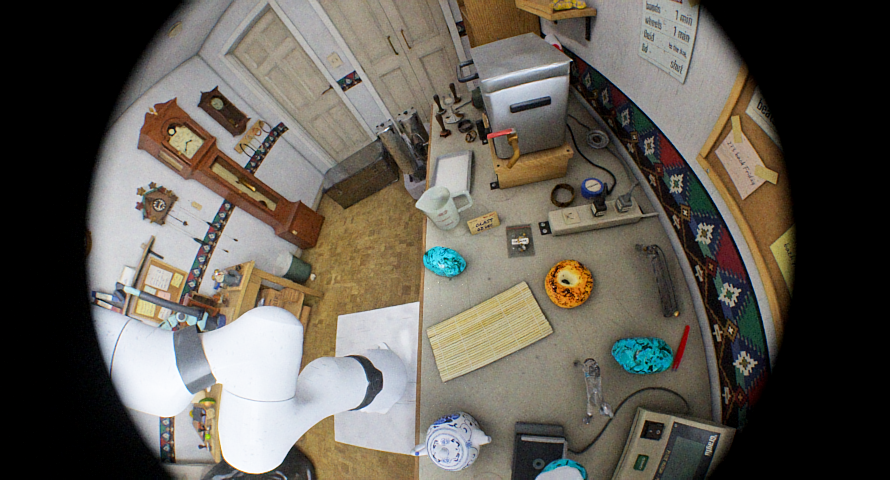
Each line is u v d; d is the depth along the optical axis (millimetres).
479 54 378
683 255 294
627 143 418
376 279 1685
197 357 149
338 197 2159
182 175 1096
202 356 154
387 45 1430
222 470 622
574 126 555
